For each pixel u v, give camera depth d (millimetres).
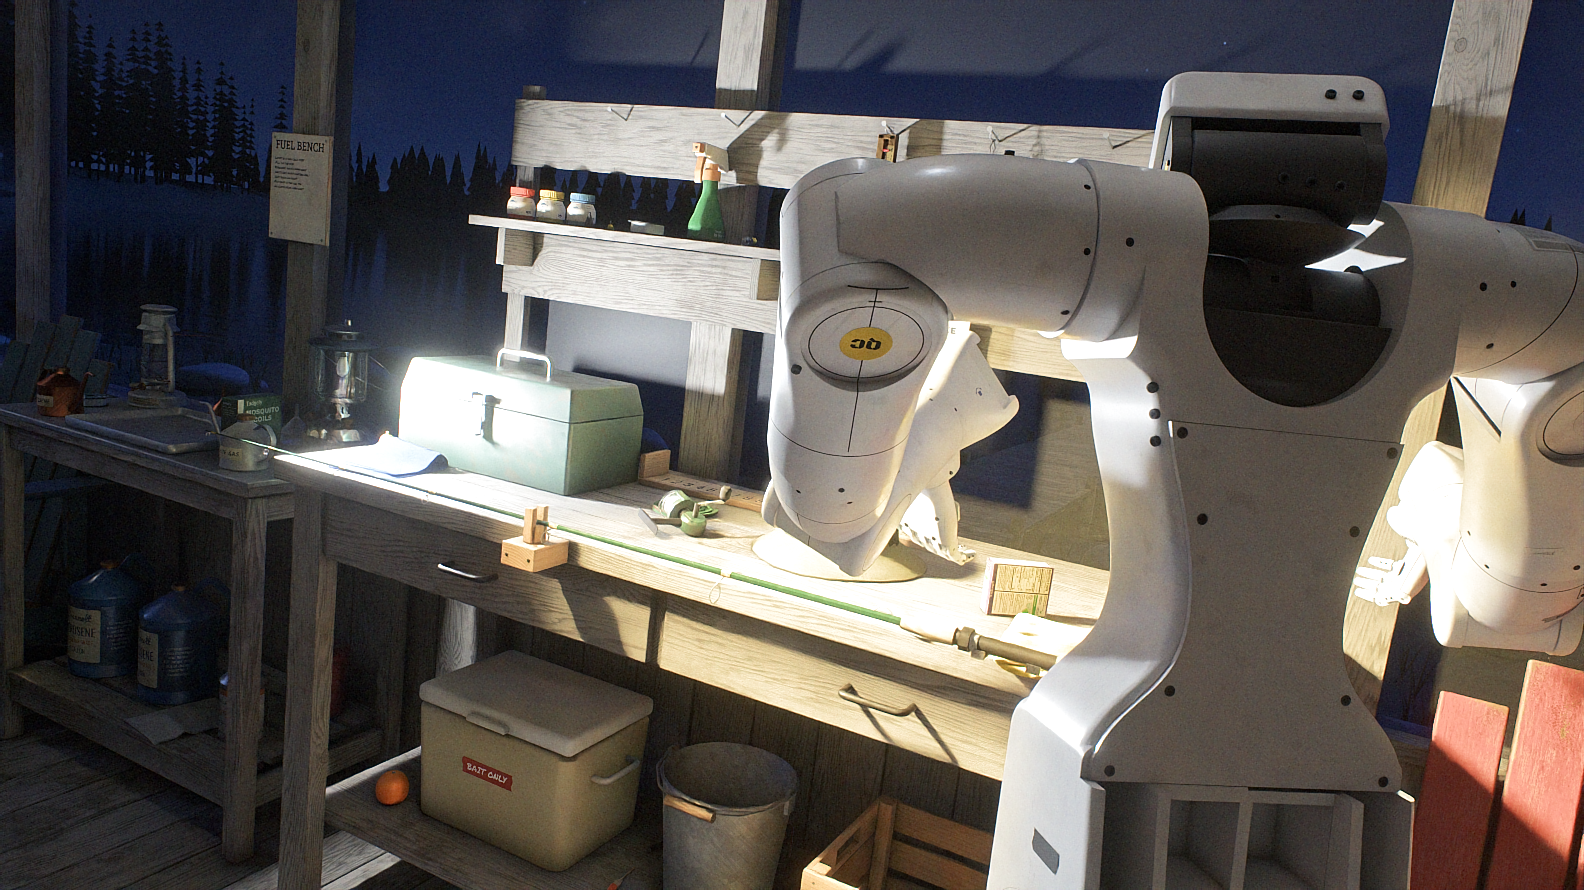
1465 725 1477
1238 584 599
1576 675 1434
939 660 1322
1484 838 1443
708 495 1919
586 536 1502
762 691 1472
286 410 2666
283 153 2567
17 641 2562
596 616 1596
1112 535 676
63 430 2326
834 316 587
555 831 1871
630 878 1899
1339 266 665
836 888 1587
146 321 2616
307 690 1926
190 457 2201
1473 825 1450
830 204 607
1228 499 595
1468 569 806
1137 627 637
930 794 1949
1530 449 687
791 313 593
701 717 2169
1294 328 603
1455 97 1483
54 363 2962
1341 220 620
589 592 1598
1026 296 585
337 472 1807
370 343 2334
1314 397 608
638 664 2235
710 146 1905
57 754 2544
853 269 577
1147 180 591
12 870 2108
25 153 3082
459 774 1963
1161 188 588
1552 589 762
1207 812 637
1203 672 599
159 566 2856
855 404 642
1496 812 1538
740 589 1447
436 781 1995
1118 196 578
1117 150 1654
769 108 2029
